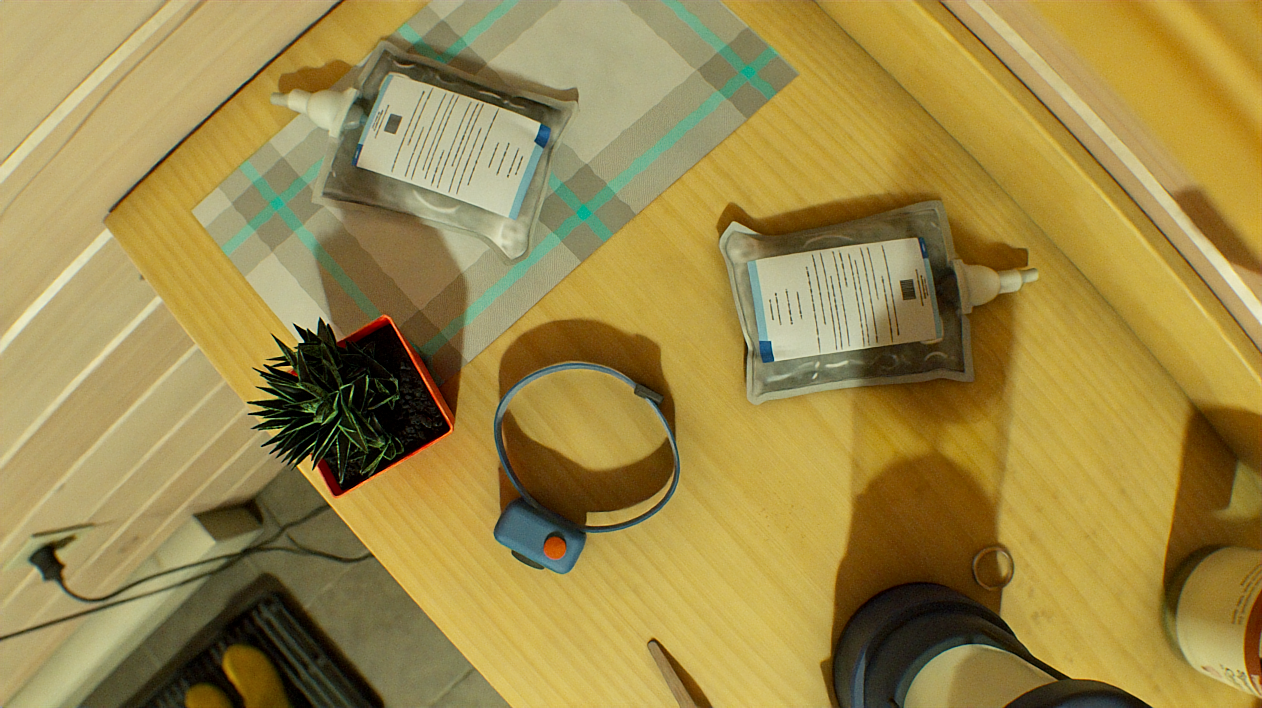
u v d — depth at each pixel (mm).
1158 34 88
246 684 1219
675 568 458
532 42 488
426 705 1299
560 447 465
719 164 481
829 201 478
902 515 460
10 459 621
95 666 1158
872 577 457
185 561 1135
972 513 460
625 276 474
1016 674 317
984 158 469
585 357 470
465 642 454
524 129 456
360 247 475
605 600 456
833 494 461
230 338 472
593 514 461
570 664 453
